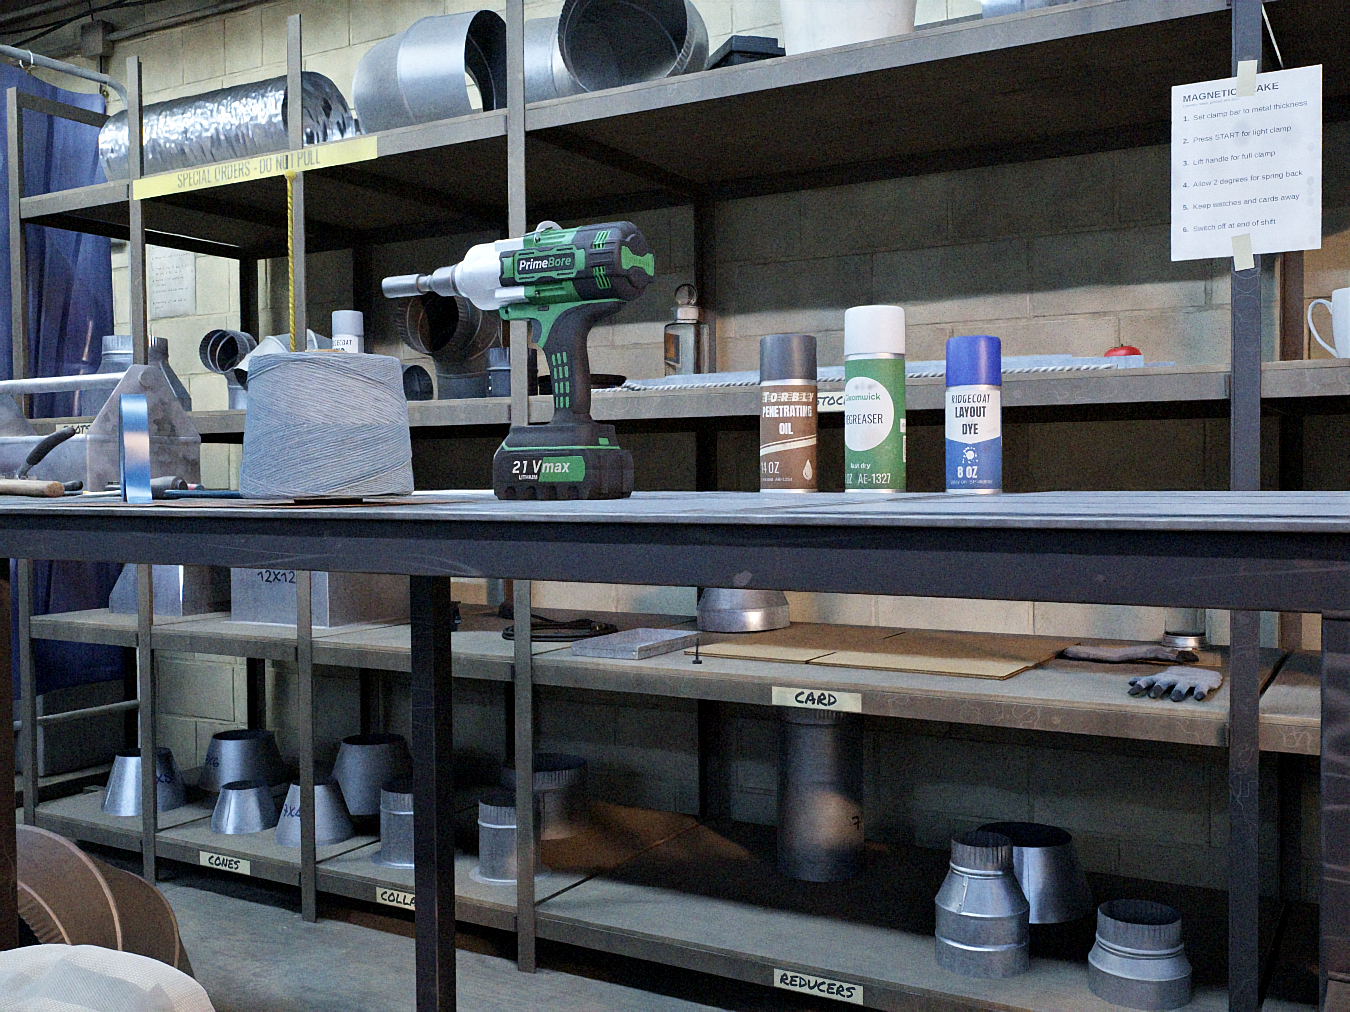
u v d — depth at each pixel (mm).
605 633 2690
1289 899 2459
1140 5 1847
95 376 1951
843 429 2948
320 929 2686
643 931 2319
